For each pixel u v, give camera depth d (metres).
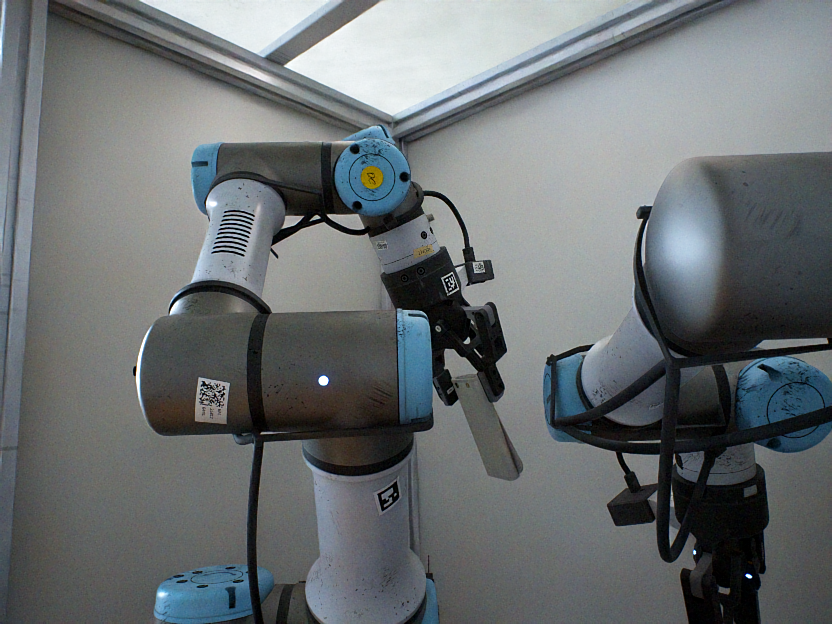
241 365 0.350
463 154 1.030
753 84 0.730
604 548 0.802
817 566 0.644
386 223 0.591
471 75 2.704
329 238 1.008
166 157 0.816
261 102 0.941
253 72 0.888
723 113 0.751
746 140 0.730
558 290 0.884
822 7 0.688
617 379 0.363
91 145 0.746
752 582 0.563
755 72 0.730
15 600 0.632
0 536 0.597
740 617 0.579
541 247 0.910
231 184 0.479
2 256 0.628
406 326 0.366
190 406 0.351
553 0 2.214
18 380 0.624
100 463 0.708
